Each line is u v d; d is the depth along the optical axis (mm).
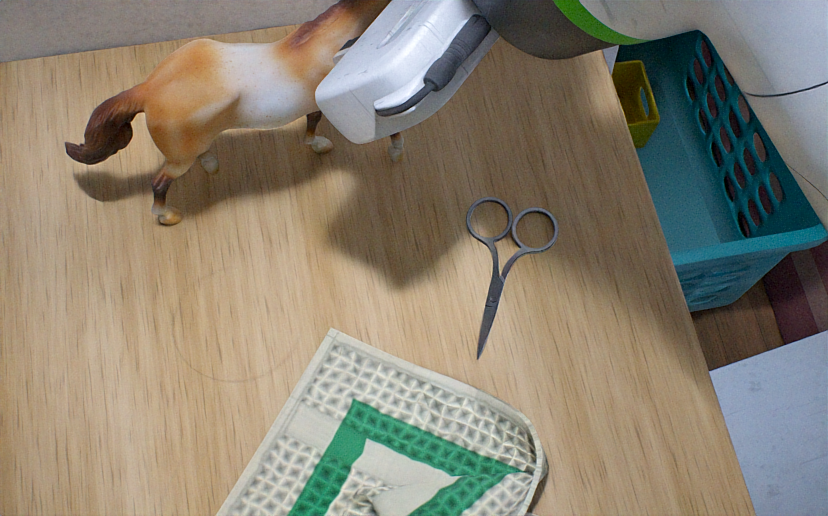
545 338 789
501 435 744
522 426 730
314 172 843
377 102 630
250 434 753
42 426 751
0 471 737
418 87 612
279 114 744
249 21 896
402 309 796
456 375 775
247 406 761
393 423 754
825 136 522
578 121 870
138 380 767
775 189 1917
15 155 842
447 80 608
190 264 806
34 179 833
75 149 790
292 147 852
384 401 761
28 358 771
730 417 1725
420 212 831
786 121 531
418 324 791
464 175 846
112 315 787
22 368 768
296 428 751
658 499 741
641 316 799
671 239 1872
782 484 1681
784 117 530
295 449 744
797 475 1688
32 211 821
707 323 1812
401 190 838
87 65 879
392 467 741
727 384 1749
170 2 864
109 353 775
